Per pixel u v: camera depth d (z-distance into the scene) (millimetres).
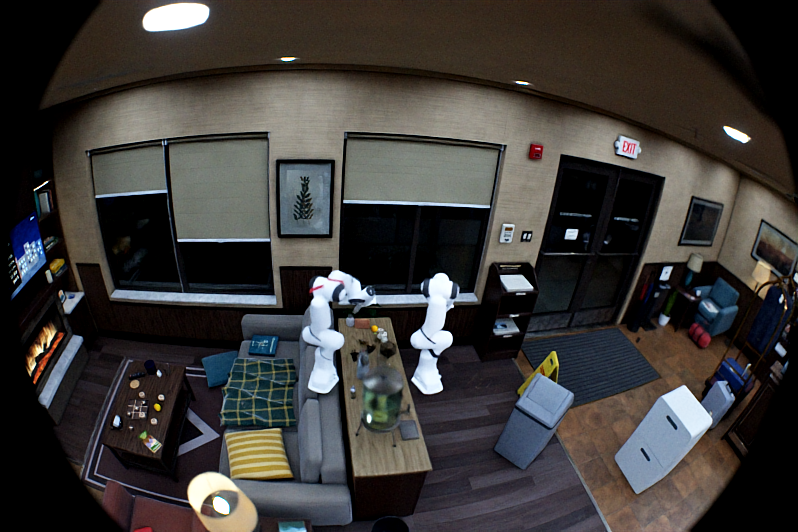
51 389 1817
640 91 844
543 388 2379
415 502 1934
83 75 707
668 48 316
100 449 1833
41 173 1957
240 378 2597
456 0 408
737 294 3988
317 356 2137
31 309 1720
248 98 2480
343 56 1697
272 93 2507
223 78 2351
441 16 534
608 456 2554
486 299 3706
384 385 1663
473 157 3158
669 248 4132
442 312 2079
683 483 2037
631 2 207
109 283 2874
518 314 3542
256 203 2965
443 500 2255
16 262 1561
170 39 612
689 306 4195
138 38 490
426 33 752
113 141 2288
